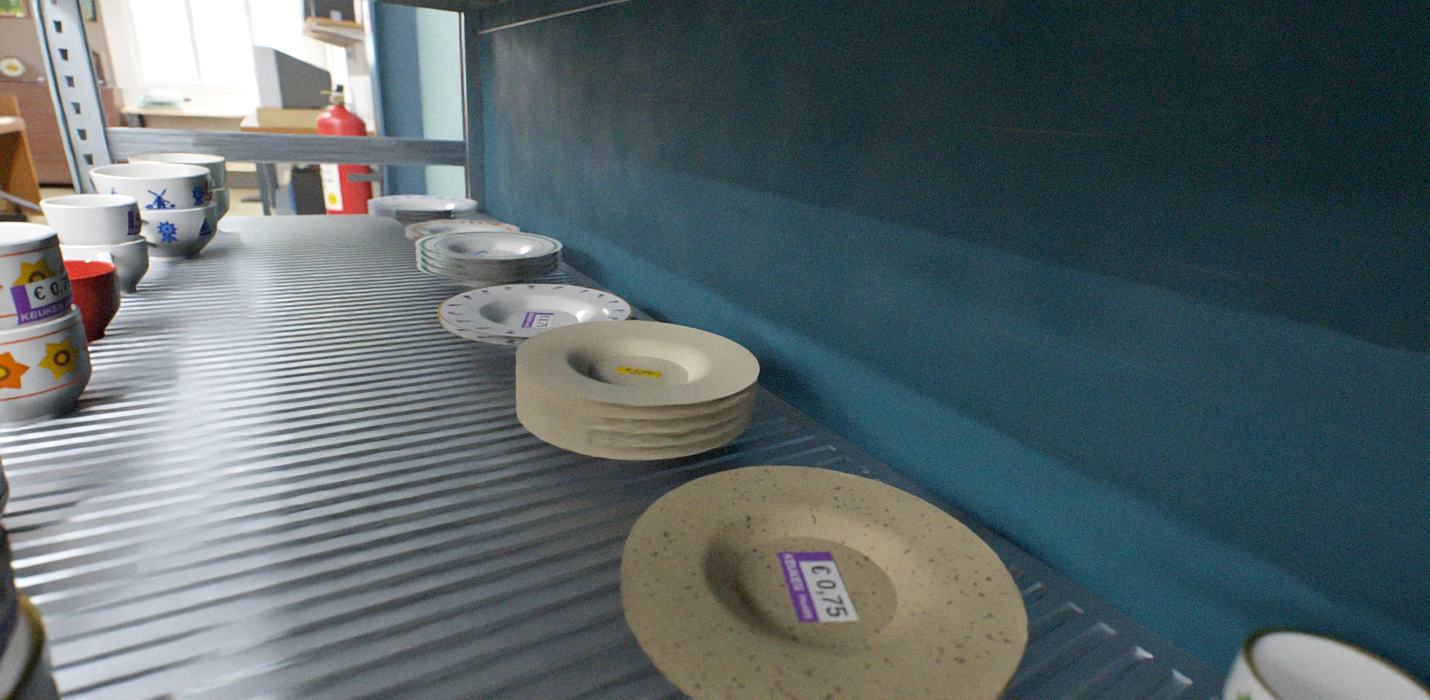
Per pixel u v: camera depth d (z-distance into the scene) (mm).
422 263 622
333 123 2257
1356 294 195
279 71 3432
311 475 318
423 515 297
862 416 385
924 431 346
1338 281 198
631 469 350
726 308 492
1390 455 193
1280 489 217
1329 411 204
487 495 313
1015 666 205
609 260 663
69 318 337
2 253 302
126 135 805
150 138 819
